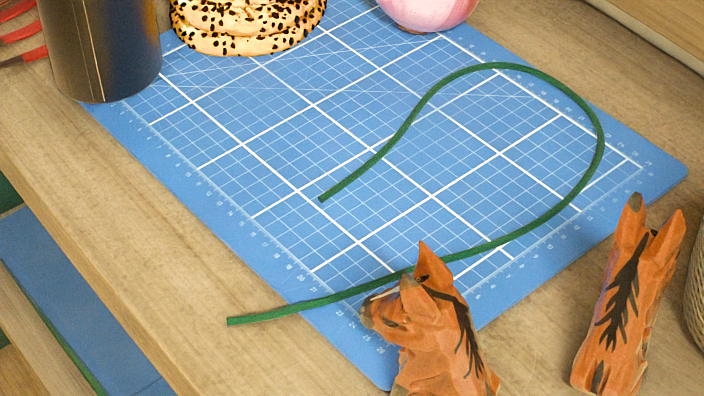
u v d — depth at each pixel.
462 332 0.468
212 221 0.607
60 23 0.633
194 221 0.612
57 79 0.674
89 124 0.673
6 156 0.661
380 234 0.596
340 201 0.614
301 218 0.607
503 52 0.701
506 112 0.661
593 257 0.583
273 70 0.697
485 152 0.637
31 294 1.256
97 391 1.194
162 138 0.656
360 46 0.710
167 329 0.560
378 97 0.675
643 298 0.482
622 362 0.496
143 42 0.659
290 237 0.597
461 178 0.623
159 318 0.565
